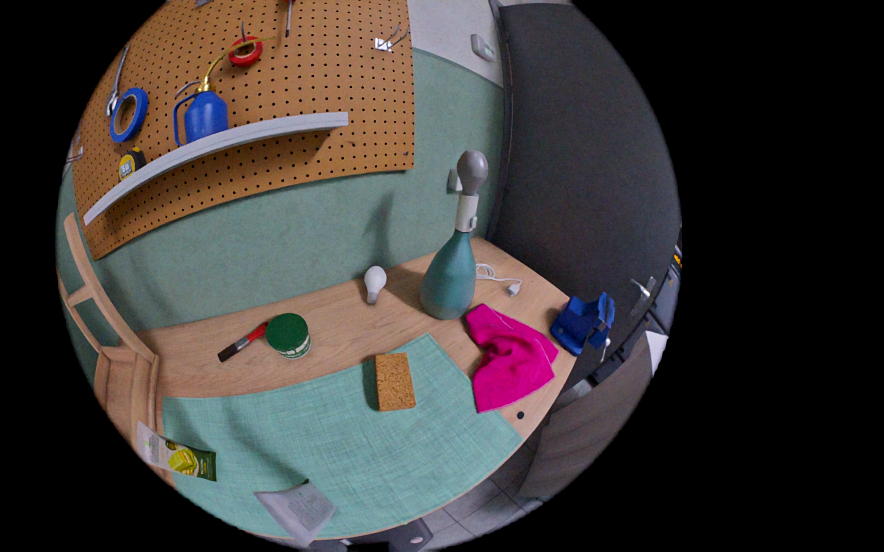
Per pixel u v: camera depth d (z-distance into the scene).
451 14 0.258
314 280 0.513
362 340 0.388
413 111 0.381
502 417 0.192
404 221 0.552
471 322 0.384
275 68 0.228
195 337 0.339
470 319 0.394
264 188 0.334
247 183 0.314
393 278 0.561
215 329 0.377
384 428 0.222
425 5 0.230
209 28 0.100
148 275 0.271
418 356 0.345
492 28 0.304
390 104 0.354
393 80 0.326
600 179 0.278
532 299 0.426
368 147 0.385
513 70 0.414
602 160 0.247
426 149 0.471
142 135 0.143
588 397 0.244
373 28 0.240
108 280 0.173
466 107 0.452
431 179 0.524
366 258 0.555
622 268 0.225
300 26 0.192
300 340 0.322
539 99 0.387
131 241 0.217
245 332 0.386
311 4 0.162
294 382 0.295
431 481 0.119
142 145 0.153
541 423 0.460
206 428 0.151
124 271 0.216
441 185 0.550
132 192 0.175
